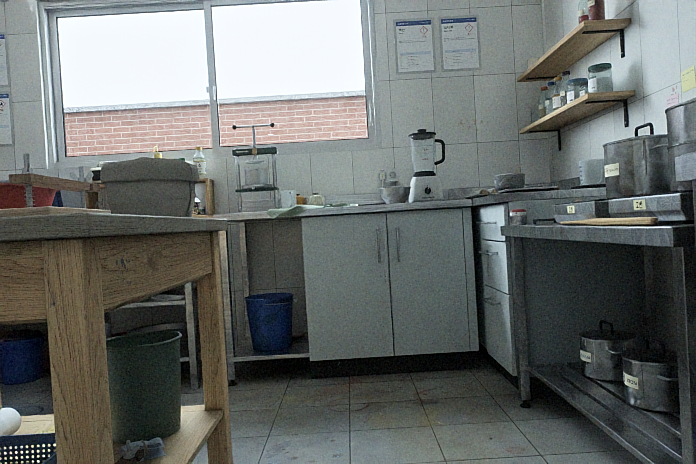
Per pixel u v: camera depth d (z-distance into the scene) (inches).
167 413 55.41
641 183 60.11
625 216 51.69
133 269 40.05
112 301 36.23
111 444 33.99
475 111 128.26
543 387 93.75
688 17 74.95
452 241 105.13
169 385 55.60
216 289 62.94
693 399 41.53
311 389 100.65
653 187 59.60
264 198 128.22
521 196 86.83
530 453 68.19
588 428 74.95
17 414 58.58
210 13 128.89
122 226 35.23
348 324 105.25
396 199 107.54
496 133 128.34
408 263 105.14
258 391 101.37
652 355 63.02
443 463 66.86
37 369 119.73
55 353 31.81
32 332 123.37
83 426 31.89
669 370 60.88
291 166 128.16
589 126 106.92
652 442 55.03
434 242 105.11
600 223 53.37
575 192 86.88
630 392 63.86
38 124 127.58
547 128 118.94
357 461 68.86
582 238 55.94
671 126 49.48
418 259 105.14
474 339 105.46
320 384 103.51
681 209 42.81
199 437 54.83
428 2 127.75
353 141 129.59
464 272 105.24
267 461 70.48
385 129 128.17
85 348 31.81
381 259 105.09
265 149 116.49
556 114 102.82
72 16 130.23
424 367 107.86
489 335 100.98
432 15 127.80
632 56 89.80
